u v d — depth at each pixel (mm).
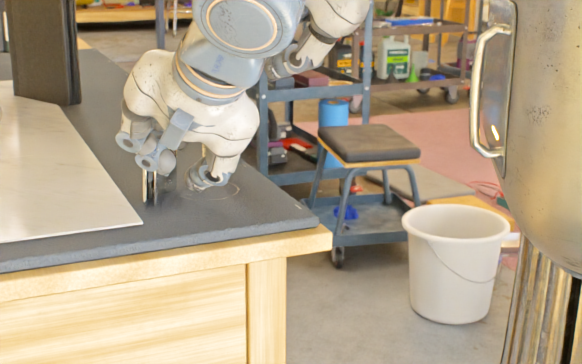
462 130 4435
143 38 7718
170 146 632
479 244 2194
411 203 3289
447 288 2265
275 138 3242
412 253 2320
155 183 727
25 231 665
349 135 2757
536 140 536
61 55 1082
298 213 723
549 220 541
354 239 2644
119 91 1220
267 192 777
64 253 636
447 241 2195
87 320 678
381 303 2441
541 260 657
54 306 663
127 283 683
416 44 7506
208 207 736
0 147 906
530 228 567
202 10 523
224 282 720
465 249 2213
